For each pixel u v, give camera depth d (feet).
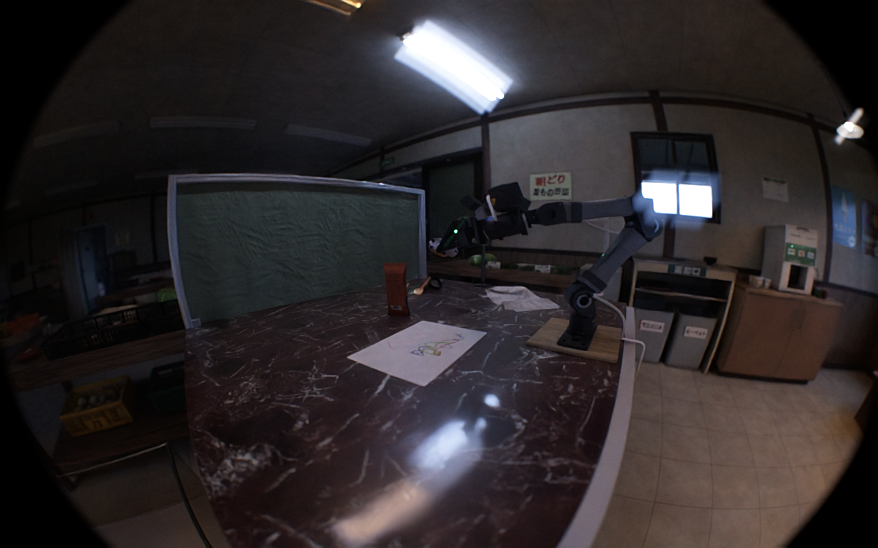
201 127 5.471
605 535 1.415
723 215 4.302
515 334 2.163
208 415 0.882
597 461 0.738
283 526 0.424
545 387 1.341
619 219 6.316
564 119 6.450
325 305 3.103
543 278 5.891
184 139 5.749
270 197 2.699
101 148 2.784
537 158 7.386
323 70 4.540
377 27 3.167
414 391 1.355
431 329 2.323
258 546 0.303
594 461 0.742
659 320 5.034
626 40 2.718
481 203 1.988
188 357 1.423
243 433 0.837
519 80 5.533
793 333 2.376
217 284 2.333
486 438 0.969
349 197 3.620
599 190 6.476
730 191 3.978
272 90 4.875
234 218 2.398
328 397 1.246
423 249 4.923
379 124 8.844
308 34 2.934
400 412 1.162
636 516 1.536
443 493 0.673
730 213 4.141
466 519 0.553
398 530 0.500
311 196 3.152
